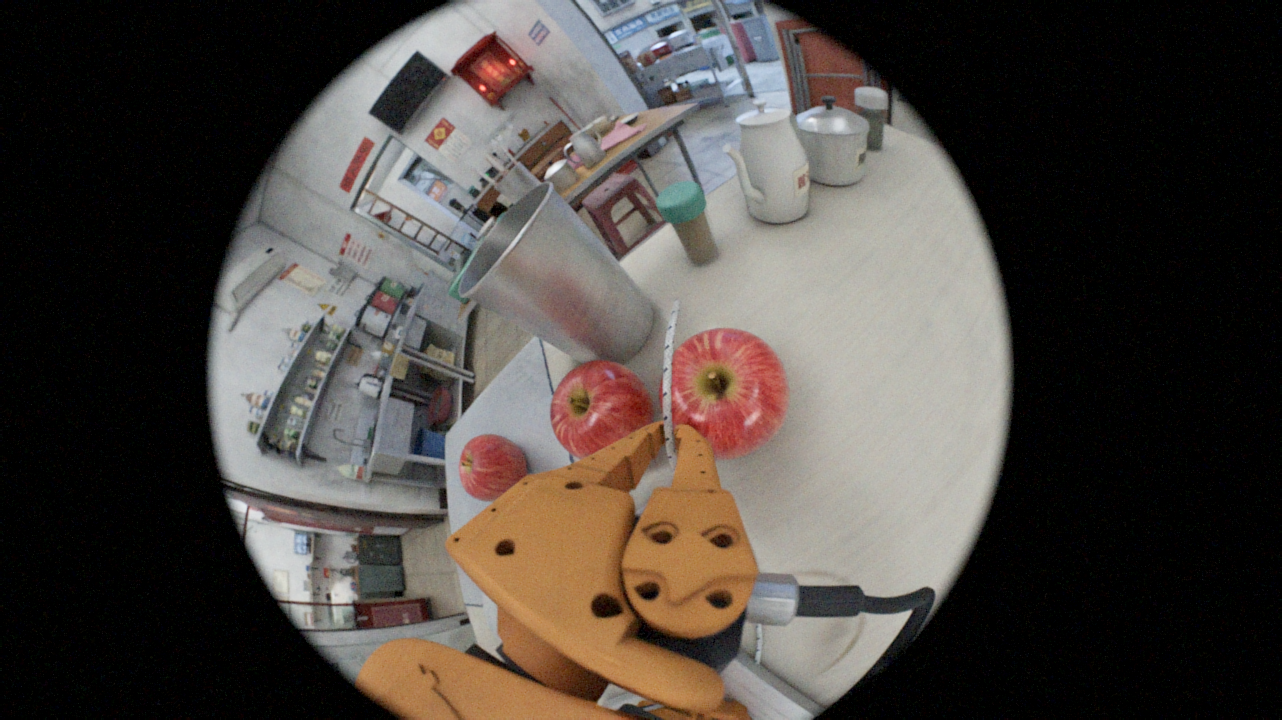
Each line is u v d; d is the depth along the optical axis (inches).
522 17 21.91
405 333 63.08
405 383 75.78
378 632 22.41
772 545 4.35
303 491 27.10
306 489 28.12
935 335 2.96
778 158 4.68
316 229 46.56
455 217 150.14
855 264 4.93
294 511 28.92
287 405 31.57
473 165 66.39
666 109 18.33
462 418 15.78
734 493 5.45
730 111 56.97
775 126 3.91
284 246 37.13
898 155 3.58
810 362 5.32
